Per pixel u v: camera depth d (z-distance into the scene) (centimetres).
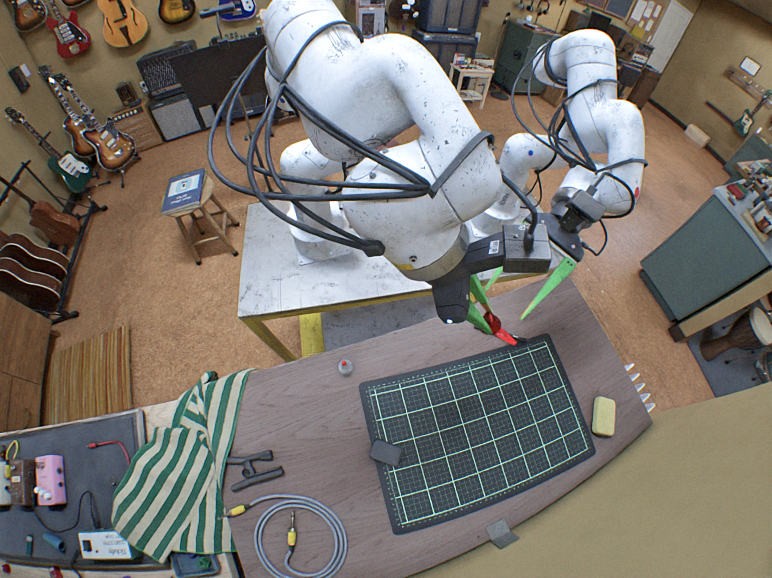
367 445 47.7
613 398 52.9
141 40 162.2
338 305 63.3
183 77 89.2
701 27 260.2
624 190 32.2
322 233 20.5
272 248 68.8
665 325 153.5
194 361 128.6
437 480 44.5
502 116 280.5
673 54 335.9
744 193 109.7
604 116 31.0
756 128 249.9
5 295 83.5
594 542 25.2
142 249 163.3
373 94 18.5
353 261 68.0
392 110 19.5
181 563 33.3
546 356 58.0
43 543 24.2
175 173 206.5
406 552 37.4
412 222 19.8
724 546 11.2
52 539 24.7
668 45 320.4
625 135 29.6
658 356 141.4
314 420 49.5
